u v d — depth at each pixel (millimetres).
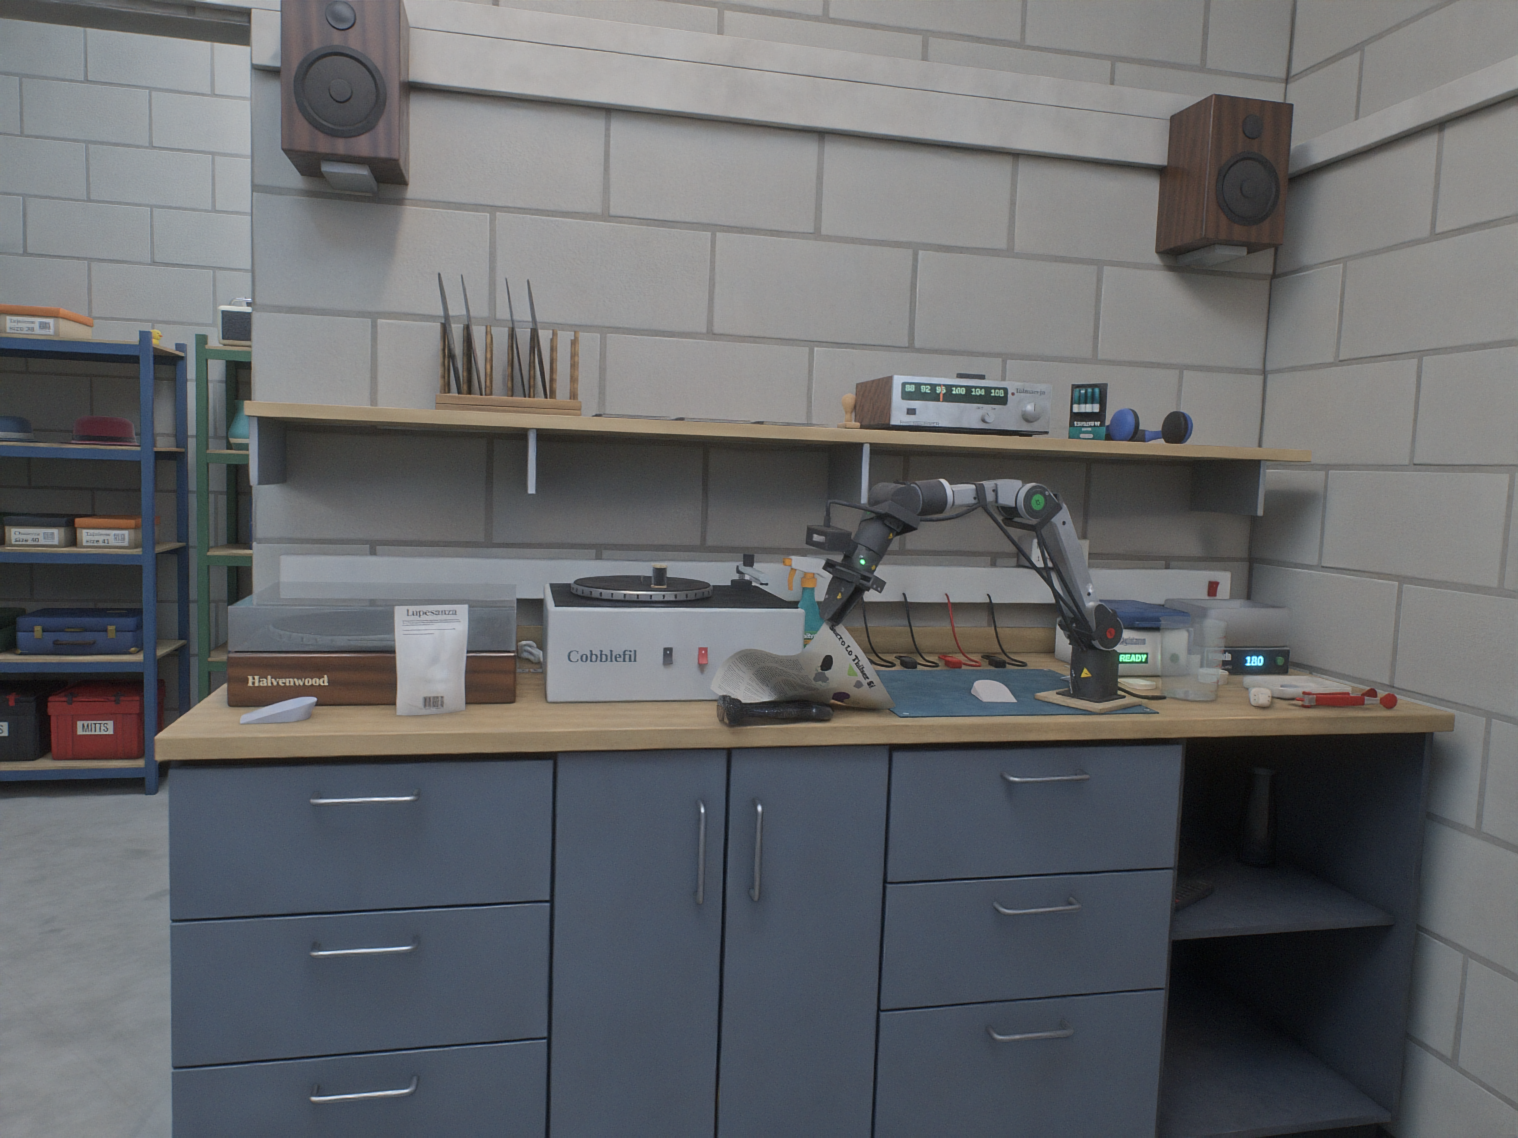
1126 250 2448
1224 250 2343
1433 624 2077
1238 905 2083
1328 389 2356
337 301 2091
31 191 4129
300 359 2085
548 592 1968
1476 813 1980
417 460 2151
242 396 4359
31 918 2930
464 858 1605
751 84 2196
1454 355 2041
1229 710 1915
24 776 3901
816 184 2278
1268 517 2537
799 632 1855
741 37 2214
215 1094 1557
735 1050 1729
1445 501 2055
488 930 1623
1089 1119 1888
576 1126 1682
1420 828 2012
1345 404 2307
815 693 1730
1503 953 1920
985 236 2371
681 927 1690
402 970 1600
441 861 1598
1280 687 2066
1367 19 2265
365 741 1543
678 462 2267
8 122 4091
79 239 4179
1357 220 2282
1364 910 2081
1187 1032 2333
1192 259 2417
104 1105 2111
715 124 2219
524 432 2191
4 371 4166
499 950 1630
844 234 2300
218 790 1520
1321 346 2379
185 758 1493
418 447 2149
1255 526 2581
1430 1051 2070
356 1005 1590
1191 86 2445
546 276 2172
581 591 1884
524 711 1709
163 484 4324
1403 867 2040
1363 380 2259
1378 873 2099
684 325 2243
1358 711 1948
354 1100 1565
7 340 3761
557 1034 1662
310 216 2066
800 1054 1755
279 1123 1581
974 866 1793
